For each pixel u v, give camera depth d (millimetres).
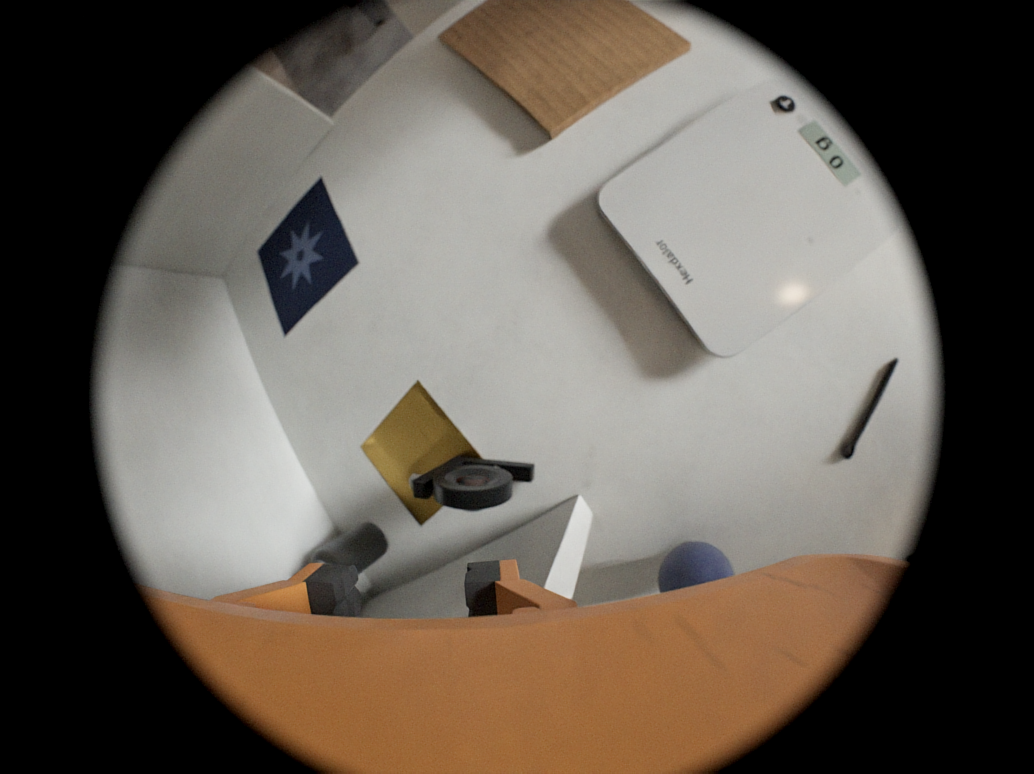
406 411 343
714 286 236
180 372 313
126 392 244
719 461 260
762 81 213
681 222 238
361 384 359
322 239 362
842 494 228
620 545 290
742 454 254
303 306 377
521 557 232
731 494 259
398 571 367
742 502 256
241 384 384
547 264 290
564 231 283
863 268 209
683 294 243
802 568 51
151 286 315
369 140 336
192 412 307
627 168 246
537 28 257
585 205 276
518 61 267
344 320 360
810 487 237
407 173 324
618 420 283
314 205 364
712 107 232
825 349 227
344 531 387
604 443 288
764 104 204
